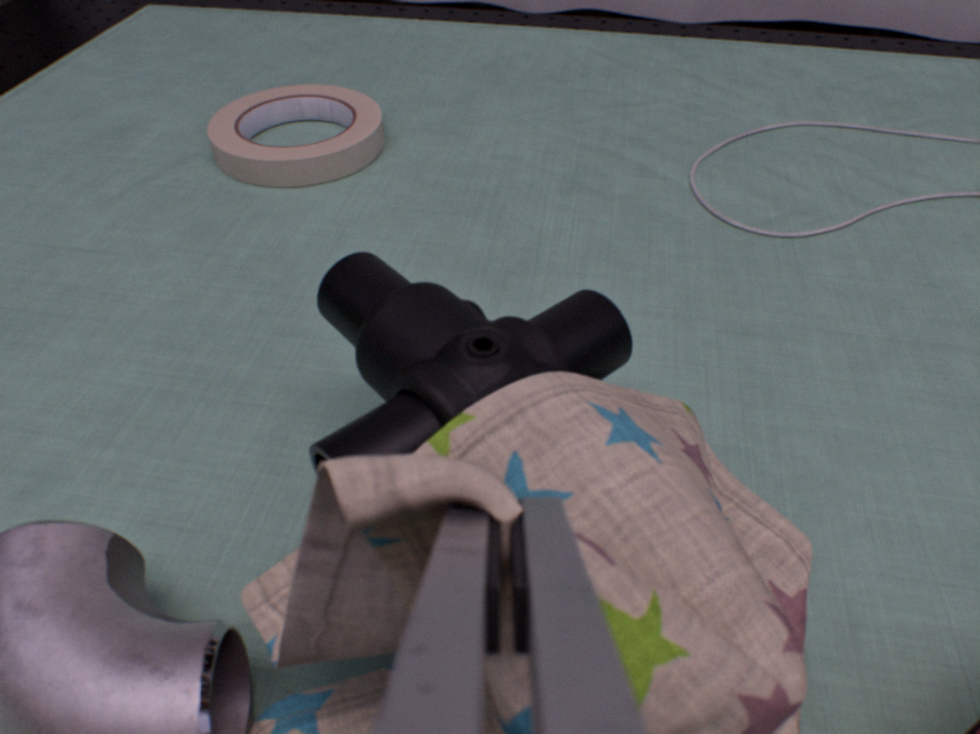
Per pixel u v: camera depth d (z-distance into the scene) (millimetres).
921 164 473
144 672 178
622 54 613
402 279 242
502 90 556
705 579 160
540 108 532
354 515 114
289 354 334
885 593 247
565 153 480
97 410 308
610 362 228
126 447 293
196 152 480
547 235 408
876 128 507
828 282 377
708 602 159
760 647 154
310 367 328
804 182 454
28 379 321
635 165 469
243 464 287
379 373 219
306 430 300
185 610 241
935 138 500
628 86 563
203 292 368
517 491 179
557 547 102
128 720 171
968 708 218
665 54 614
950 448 294
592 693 68
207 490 277
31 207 428
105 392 316
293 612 151
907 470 286
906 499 276
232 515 269
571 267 385
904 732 213
